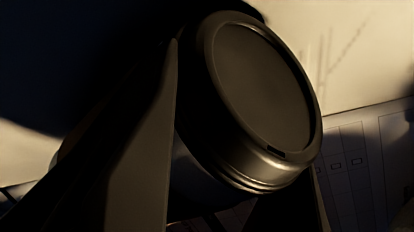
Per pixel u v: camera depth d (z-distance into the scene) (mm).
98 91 247
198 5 212
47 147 277
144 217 130
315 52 235
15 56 226
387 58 240
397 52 237
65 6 207
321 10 217
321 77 248
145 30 220
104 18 214
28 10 207
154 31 221
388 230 342
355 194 332
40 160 285
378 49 235
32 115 257
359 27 225
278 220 210
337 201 337
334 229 368
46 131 267
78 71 236
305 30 225
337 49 234
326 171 309
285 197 213
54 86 242
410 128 282
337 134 282
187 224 346
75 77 239
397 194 336
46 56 227
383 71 247
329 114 269
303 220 202
